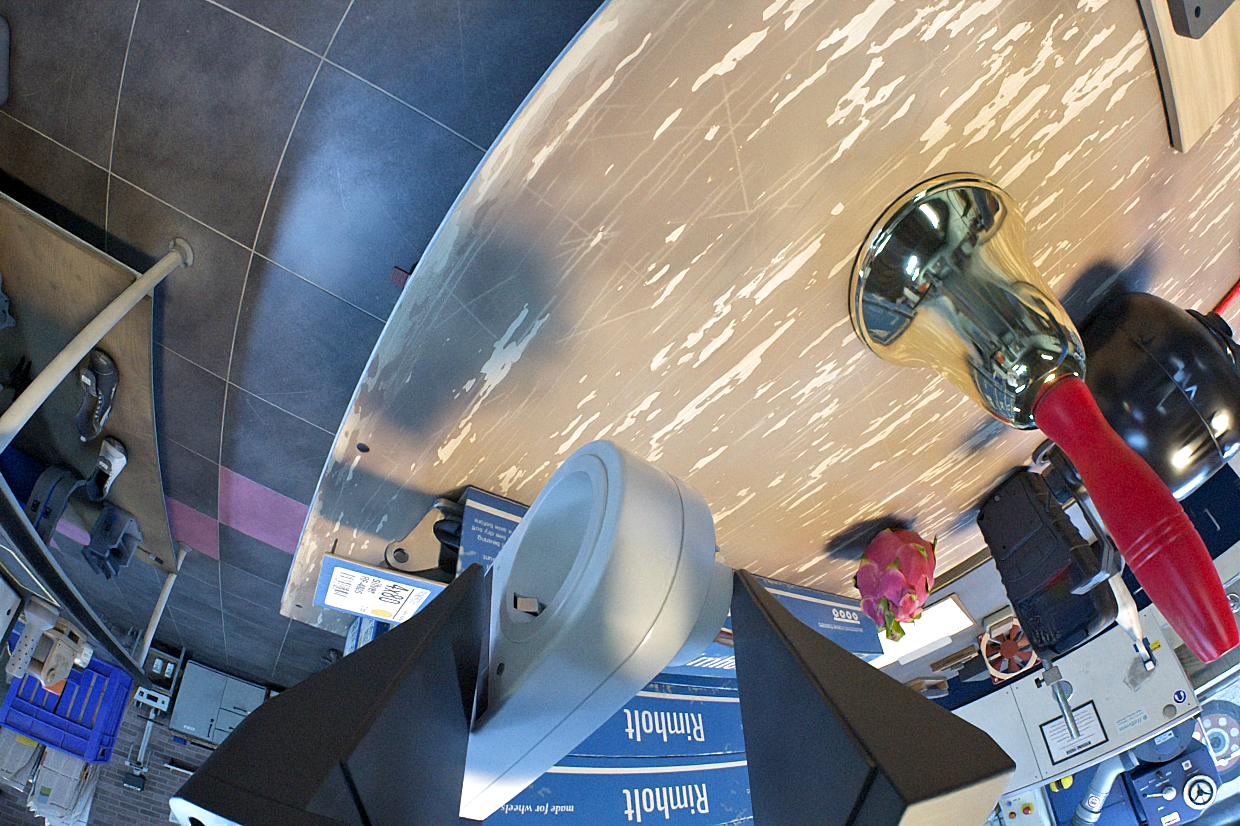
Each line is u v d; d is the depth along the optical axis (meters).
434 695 0.077
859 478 0.338
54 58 0.420
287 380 1.174
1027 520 0.335
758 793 0.083
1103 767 1.313
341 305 1.039
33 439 0.964
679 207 0.190
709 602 0.108
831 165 0.178
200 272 0.896
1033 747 1.545
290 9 0.557
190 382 1.125
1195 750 0.969
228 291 0.951
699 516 0.104
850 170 0.179
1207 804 0.791
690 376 0.256
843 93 0.155
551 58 0.724
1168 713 1.085
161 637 3.068
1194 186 0.160
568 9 0.659
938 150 0.170
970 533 0.443
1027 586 0.322
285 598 0.434
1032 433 0.326
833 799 0.055
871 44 0.139
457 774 0.083
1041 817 1.394
